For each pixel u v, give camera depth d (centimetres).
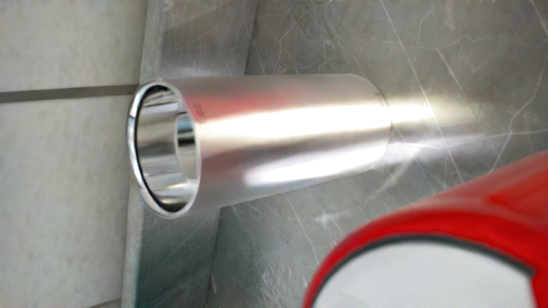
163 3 23.4
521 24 17.5
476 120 19.4
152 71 24.8
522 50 17.7
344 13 23.2
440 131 20.6
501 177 10.7
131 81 28.2
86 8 24.6
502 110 18.6
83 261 31.1
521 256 7.3
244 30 27.3
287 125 18.0
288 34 26.0
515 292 7.3
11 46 22.9
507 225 7.6
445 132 20.5
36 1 22.7
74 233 29.8
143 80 25.6
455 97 19.9
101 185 29.7
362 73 23.0
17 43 23.0
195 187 15.8
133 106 18.2
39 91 24.9
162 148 19.7
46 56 24.2
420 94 21.0
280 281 29.3
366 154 21.7
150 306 31.6
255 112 17.2
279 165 18.0
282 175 18.5
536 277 7.1
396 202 22.7
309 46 25.1
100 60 26.3
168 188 19.1
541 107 17.5
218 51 26.7
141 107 18.3
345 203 24.9
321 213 26.2
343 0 23.2
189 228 31.0
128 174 30.7
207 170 15.8
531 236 7.4
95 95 27.2
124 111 28.6
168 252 30.7
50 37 24.0
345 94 20.7
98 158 28.8
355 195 24.4
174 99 19.0
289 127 18.0
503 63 18.3
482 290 7.7
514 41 17.8
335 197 25.3
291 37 25.9
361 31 22.7
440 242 8.2
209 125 15.8
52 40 24.1
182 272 32.3
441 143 20.7
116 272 33.4
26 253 28.1
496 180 10.4
